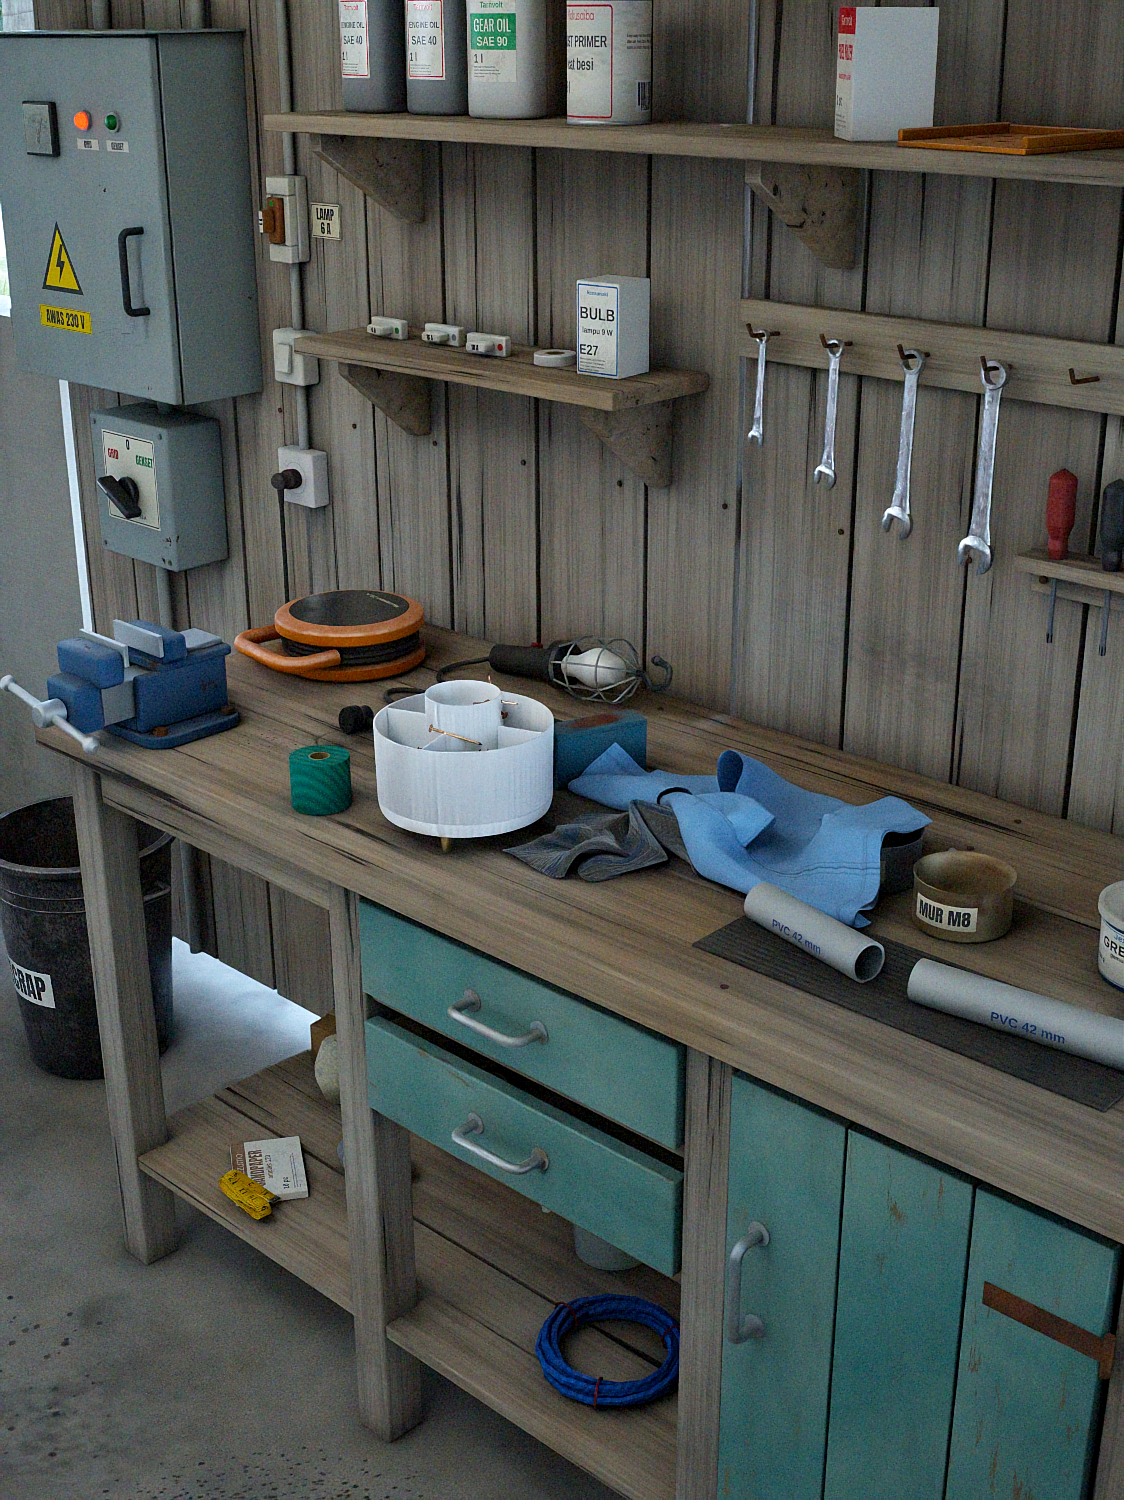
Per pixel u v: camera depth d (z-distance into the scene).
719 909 1.937
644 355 2.331
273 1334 2.622
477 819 2.039
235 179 2.831
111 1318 2.653
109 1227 2.853
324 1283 2.429
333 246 2.764
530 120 2.271
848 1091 1.641
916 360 2.101
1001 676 2.163
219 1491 2.340
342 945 2.175
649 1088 1.857
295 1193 2.597
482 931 1.937
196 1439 2.426
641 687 2.573
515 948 1.907
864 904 1.883
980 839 2.098
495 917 1.922
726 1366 1.892
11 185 3.011
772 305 2.218
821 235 2.087
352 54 2.435
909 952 1.840
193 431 3.039
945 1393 1.689
